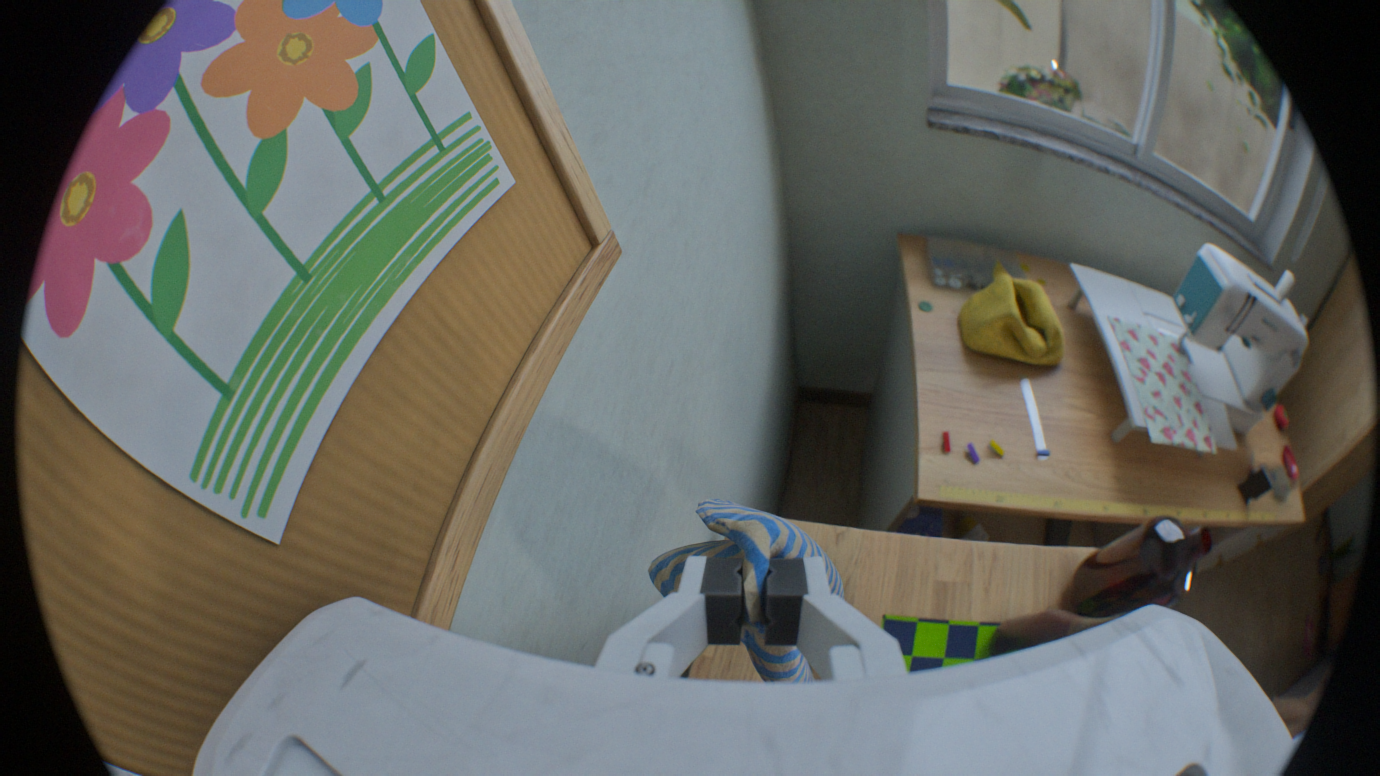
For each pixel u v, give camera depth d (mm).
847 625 69
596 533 221
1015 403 473
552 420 175
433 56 61
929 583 363
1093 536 884
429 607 95
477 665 52
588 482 209
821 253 878
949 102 504
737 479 576
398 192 72
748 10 382
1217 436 241
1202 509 266
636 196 213
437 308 96
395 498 88
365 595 77
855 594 380
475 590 133
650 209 232
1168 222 350
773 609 84
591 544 217
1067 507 378
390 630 56
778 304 783
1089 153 391
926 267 646
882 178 655
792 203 779
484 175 97
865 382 1259
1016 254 619
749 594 89
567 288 151
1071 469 400
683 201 279
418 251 83
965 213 644
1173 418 292
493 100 90
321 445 66
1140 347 359
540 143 117
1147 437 367
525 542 162
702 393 377
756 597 89
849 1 354
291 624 53
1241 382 226
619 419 234
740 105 393
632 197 209
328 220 56
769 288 667
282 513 55
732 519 115
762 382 685
